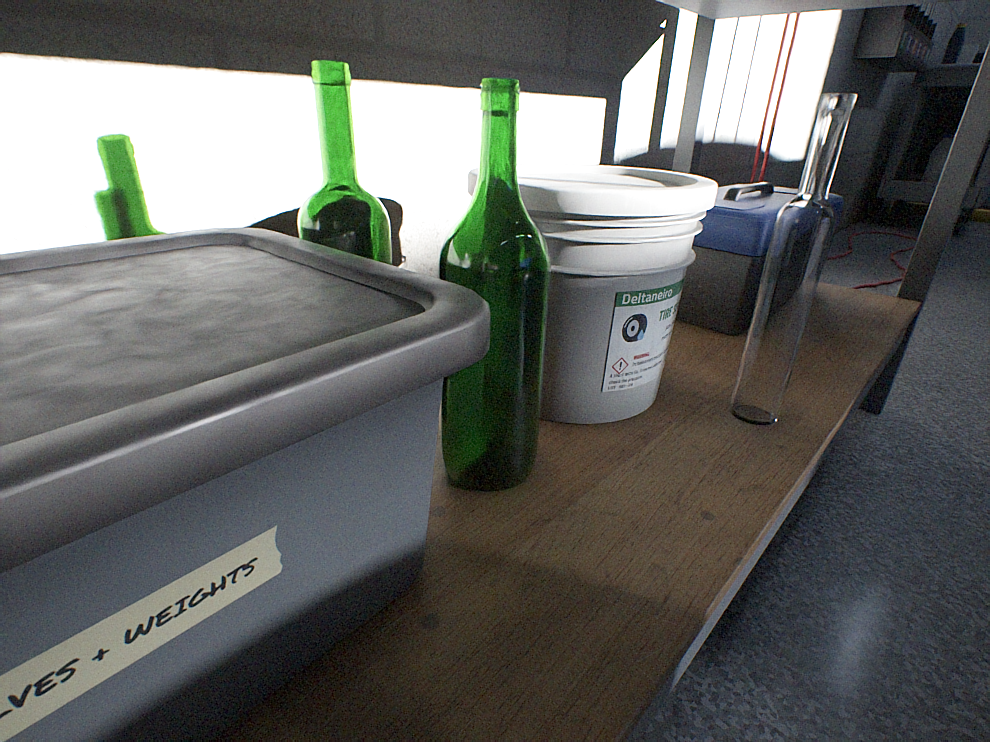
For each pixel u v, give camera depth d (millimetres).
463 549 406
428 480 339
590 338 528
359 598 327
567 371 547
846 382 690
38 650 191
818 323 891
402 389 254
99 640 207
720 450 539
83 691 209
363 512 299
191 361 237
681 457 526
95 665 209
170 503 209
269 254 411
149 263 377
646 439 553
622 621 353
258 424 201
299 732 284
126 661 219
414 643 334
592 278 499
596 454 526
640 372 565
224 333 267
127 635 215
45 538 159
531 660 326
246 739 280
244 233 442
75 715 211
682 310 867
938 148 3271
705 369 713
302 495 260
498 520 436
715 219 785
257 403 199
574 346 533
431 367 264
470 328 278
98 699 217
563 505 456
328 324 283
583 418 572
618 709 300
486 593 370
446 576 382
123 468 169
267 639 279
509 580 381
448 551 404
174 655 237
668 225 485
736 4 956
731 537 427
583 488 477
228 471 198
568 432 561
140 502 177
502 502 457
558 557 402
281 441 211
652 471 504
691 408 615
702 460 522
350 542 301
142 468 174
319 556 285
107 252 387
